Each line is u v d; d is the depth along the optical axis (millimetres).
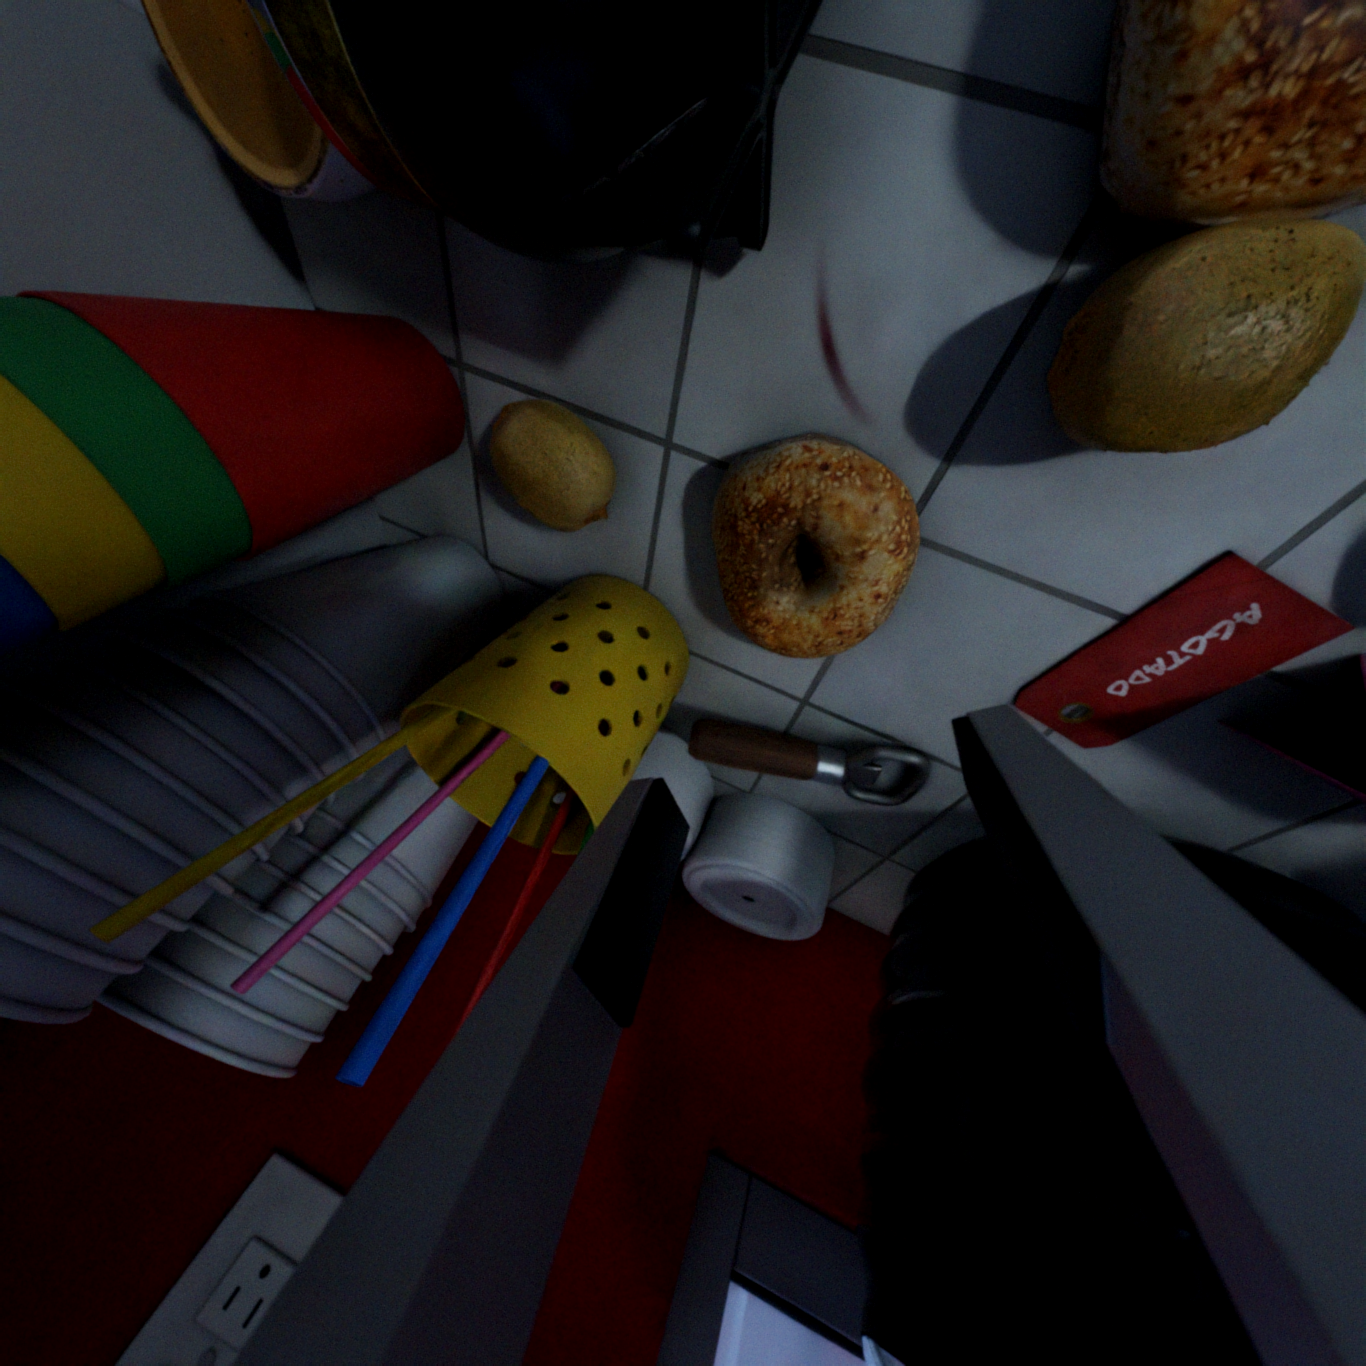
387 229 187
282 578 211
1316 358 99
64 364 115
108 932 122
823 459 155
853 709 256
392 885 257
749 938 380
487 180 103
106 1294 212
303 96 103
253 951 208
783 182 138
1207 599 163
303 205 194
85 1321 207
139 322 130
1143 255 107
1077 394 118
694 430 193
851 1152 302
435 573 254
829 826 332
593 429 209
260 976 172
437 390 208
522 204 107
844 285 147
